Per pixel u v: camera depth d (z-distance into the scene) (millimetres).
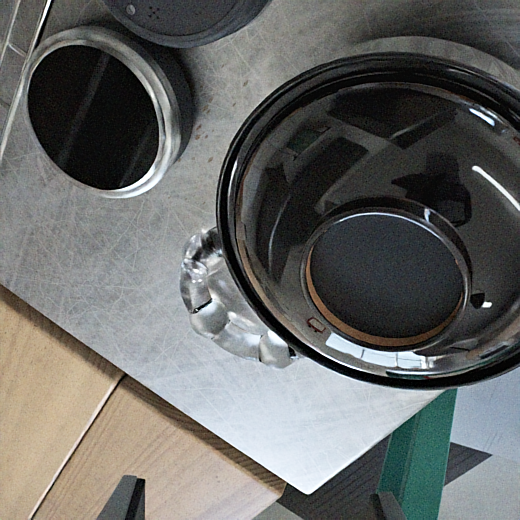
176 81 259
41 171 323
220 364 355
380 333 197
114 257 338
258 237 201
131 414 406
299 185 184
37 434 459
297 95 187
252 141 200
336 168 177
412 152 168
